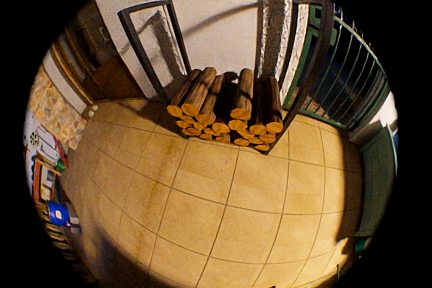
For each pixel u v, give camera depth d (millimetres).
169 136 828
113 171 758
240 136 576
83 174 790
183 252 467
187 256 453
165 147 791
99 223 539
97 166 806
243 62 520
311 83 210
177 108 475
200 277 371
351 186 412
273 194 566
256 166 655
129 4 182
